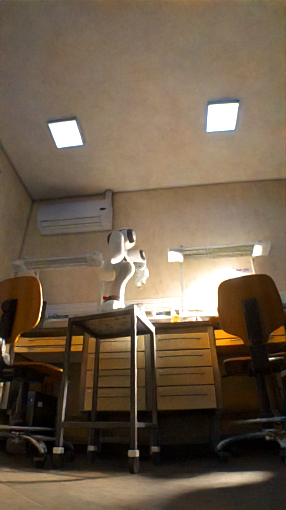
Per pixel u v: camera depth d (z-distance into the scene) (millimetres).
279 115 2629
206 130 2757
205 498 654
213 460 1549
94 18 1957
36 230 3372
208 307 2588
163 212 3278
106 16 1948
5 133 2787
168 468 1279
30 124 2716
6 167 3008
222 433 2126
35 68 2260
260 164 3152
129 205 3393
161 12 1927
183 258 2560
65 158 3080
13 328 1553
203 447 2083
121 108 2602
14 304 1606
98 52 2174
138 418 2256
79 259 2559
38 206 3567
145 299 2765
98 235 3224
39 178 3315
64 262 2593
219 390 1749
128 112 2637
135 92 2471
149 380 1830
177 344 1903
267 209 3127
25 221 3399
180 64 2260
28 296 1627
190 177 3325
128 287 2852
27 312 1585
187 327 1975
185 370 1814
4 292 1685
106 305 1606
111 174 3280
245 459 1485
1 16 1892
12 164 3128
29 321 1560
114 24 1997
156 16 1951
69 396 2344
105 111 2625
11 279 1700
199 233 3074
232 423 1523
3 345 1474
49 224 3169
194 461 1548
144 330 1771
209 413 2039
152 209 3320
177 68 2289
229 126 2716
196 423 2187
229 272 2802
